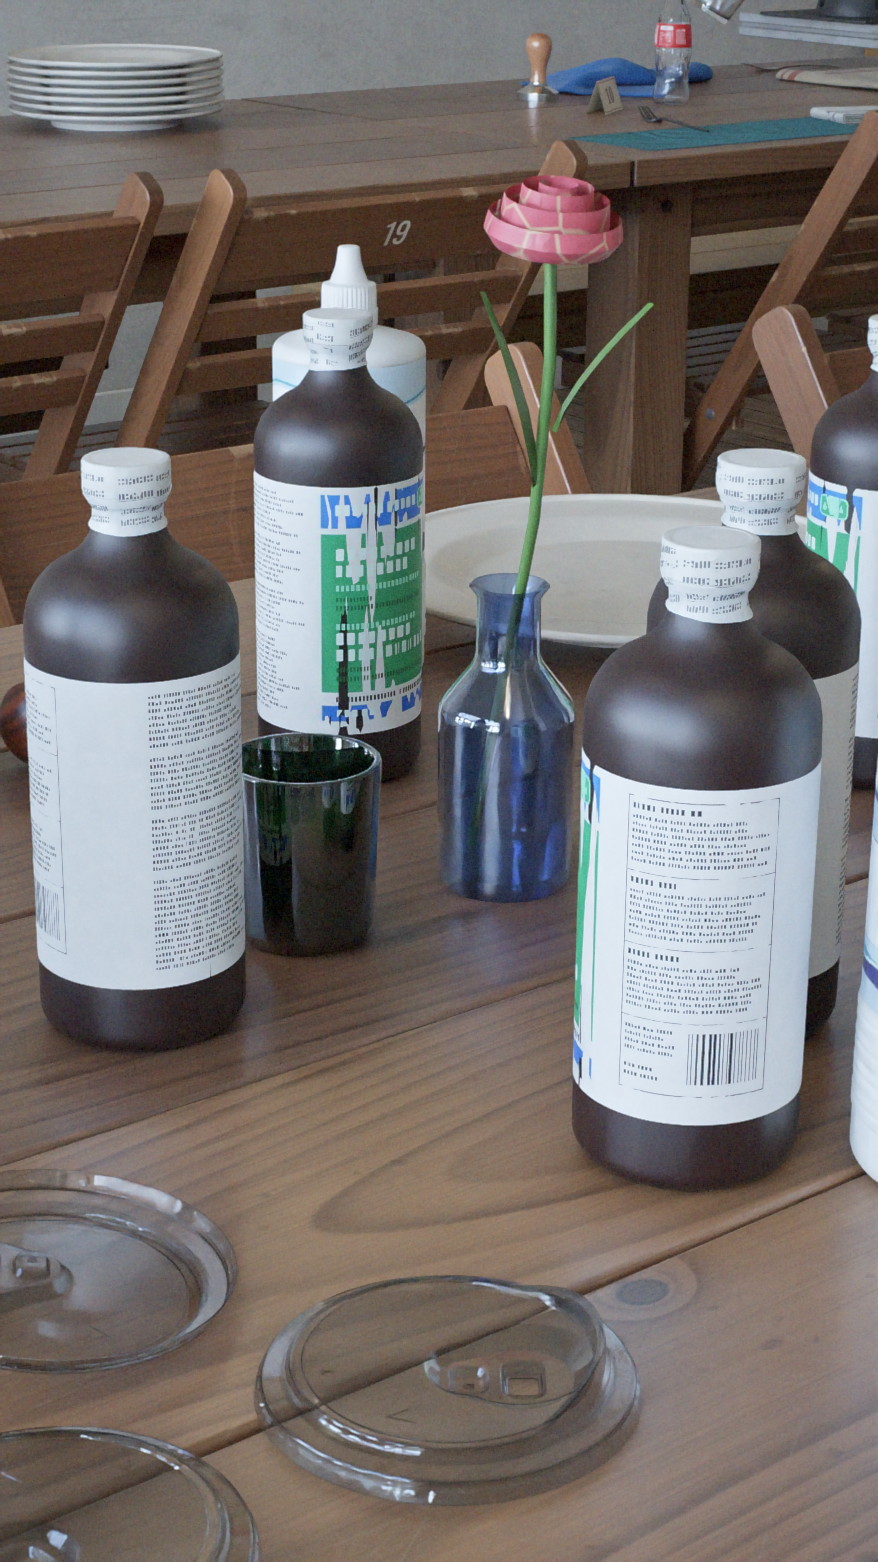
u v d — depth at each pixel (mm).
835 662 837
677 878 749
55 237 2448
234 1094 847
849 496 1070
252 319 2667
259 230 2565
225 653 841
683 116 3499
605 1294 736
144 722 829
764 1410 683
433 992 921
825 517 1083
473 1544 629
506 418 1730
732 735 735
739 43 5576
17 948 953
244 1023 897
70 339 2574
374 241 2672
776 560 836
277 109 3530
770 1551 628
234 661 849
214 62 3358
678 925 754
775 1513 642
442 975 935
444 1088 852
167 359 2658
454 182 2912
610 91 3542
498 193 2717
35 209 2654
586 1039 788
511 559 1405
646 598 1339
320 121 3400
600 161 3049
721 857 746
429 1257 753
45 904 866
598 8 5312
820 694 837
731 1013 764
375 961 945
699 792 739
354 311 1073
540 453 943
